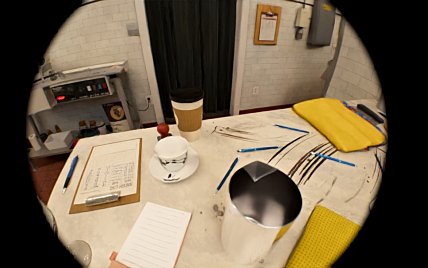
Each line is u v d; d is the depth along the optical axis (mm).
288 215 191
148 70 1693
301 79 2281
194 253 241
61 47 1318
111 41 1446
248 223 149
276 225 226
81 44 1374
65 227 259
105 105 1544
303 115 568
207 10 1688
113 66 1286
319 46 2028
